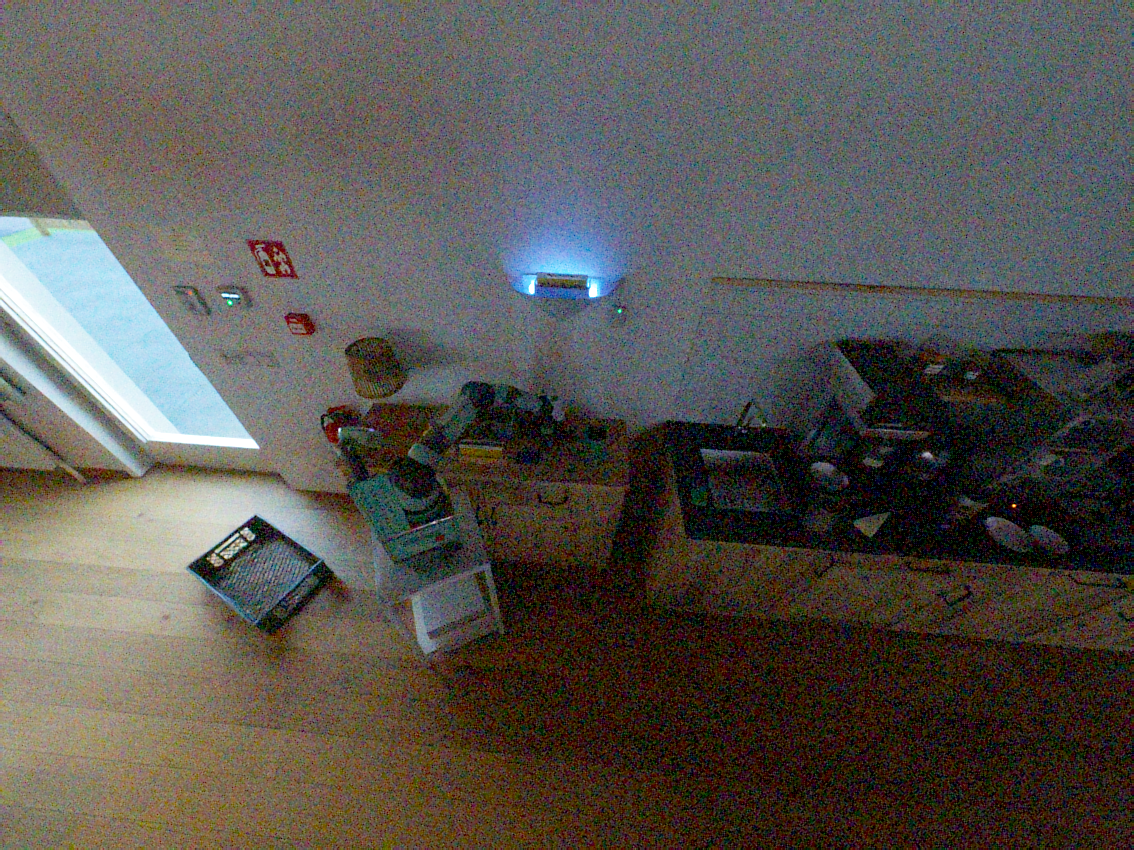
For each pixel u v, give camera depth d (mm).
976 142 1136
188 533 2449
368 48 1101
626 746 1742
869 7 973
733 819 1583
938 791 1655
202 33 1107
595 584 2266
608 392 1888
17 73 1205
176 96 1213
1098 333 1486
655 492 2182
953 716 1845
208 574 2233
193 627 2059
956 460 1650
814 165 1204
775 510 1776
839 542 1498
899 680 1947
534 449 1840
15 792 1599
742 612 2033
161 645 1996
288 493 2680
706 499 1599
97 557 2325
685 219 1337
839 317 1524
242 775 1649
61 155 1356
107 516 2525
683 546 1627
